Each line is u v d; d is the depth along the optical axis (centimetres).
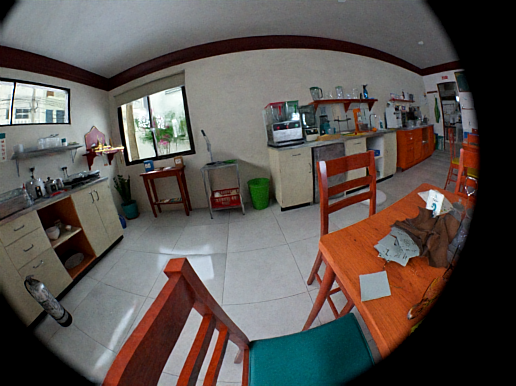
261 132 232.4
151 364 5.1
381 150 168.5
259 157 237.7
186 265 21.0
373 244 24.6
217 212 230.5
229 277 103.7
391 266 14.7
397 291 8.0
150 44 177.7
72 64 135.8
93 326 37.7
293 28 175.8
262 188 205.7
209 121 236.1
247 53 216.0
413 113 160.3
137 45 169.1
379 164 176.1
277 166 189.6
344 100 190.6
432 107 147.9
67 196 102.2
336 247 30.8
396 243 18.3
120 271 109.4
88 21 82.6
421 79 156.5
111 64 189.5
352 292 16.2
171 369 23.8
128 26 123.5
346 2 86.1
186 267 20.7
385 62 181.2
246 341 23.8
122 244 158.8
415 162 153.8
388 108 187.3
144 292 87.5
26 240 40.5
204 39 198.8
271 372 11.5
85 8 62.9
